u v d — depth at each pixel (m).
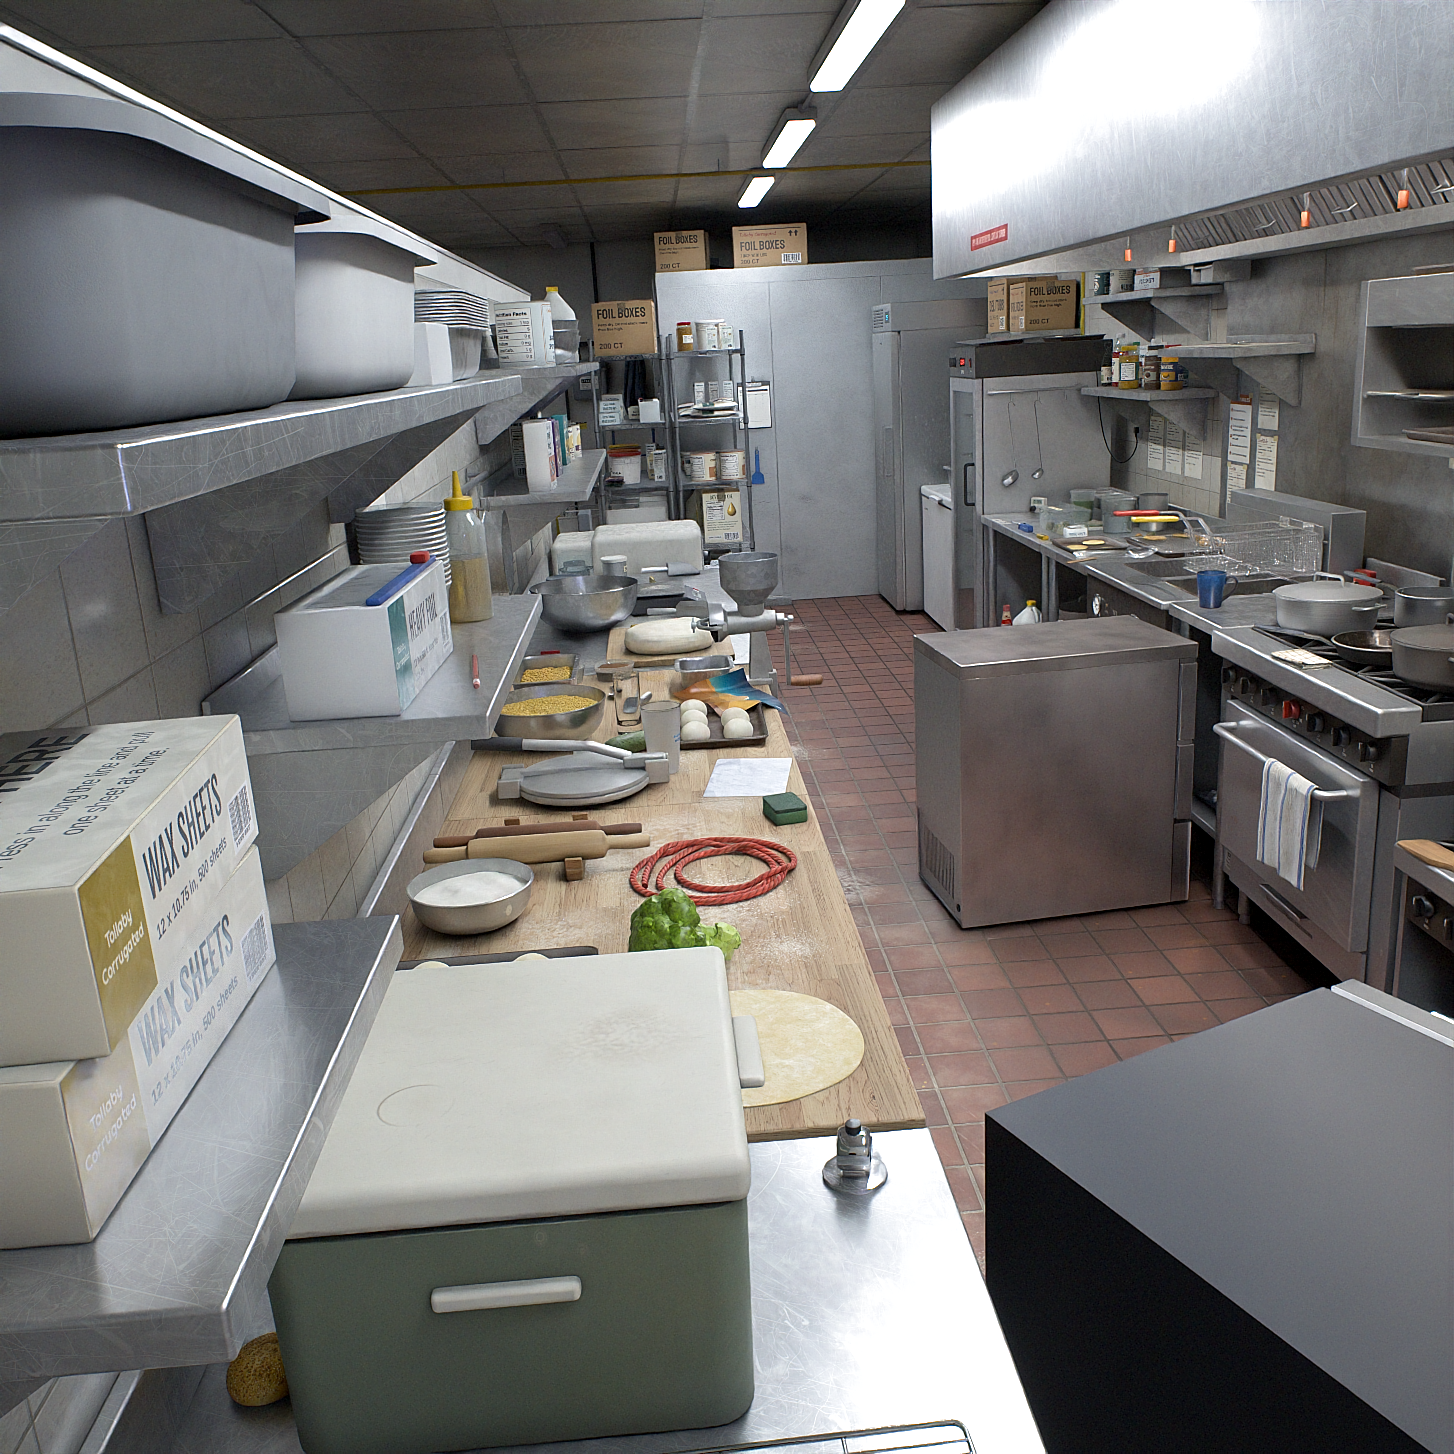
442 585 1.683
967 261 4.757
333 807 1.506
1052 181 3.723
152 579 1.286
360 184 6.980
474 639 1.793
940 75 4.972
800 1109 1.580
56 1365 0.535
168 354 0.636
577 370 3.652
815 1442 1.075
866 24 3.753
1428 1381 1.163
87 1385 1.038
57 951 0.556
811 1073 1.652
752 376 9.122
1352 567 4.312
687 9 3.795
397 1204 1.033
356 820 2.028
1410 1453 1.110
